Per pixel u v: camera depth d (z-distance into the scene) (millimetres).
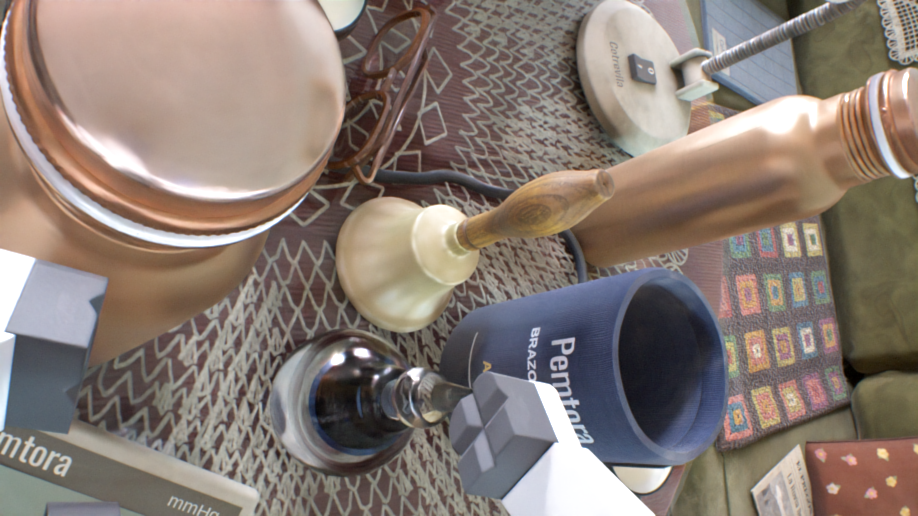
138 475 243
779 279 1280
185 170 94
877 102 310
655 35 543
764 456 1170
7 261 82
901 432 1301
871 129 312
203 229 106
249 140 99
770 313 1241
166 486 248
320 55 108
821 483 1224
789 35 475
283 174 104
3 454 221
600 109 500
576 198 261
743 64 1318
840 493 1200
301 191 116
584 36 500
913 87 302
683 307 340
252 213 110
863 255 1355
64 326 79
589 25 502
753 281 1218
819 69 1426
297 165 106
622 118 503
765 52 1389
